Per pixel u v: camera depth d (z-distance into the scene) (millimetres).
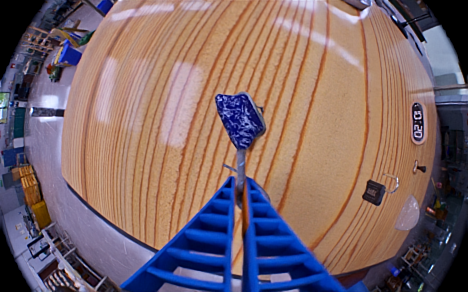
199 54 226
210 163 254
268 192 261
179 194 263
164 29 214
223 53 226
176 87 235
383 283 1823
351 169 254
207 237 52
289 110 240
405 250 1513
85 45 866
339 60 221
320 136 246
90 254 1394
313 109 239
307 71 228
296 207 265
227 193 83
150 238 282
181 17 210
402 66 199
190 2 201
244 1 202
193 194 262
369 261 313
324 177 257
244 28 217
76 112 237
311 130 245
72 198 1200
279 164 253
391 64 206
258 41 221
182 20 211
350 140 246
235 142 228
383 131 240
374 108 233
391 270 1601
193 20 212
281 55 225
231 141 238
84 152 253
